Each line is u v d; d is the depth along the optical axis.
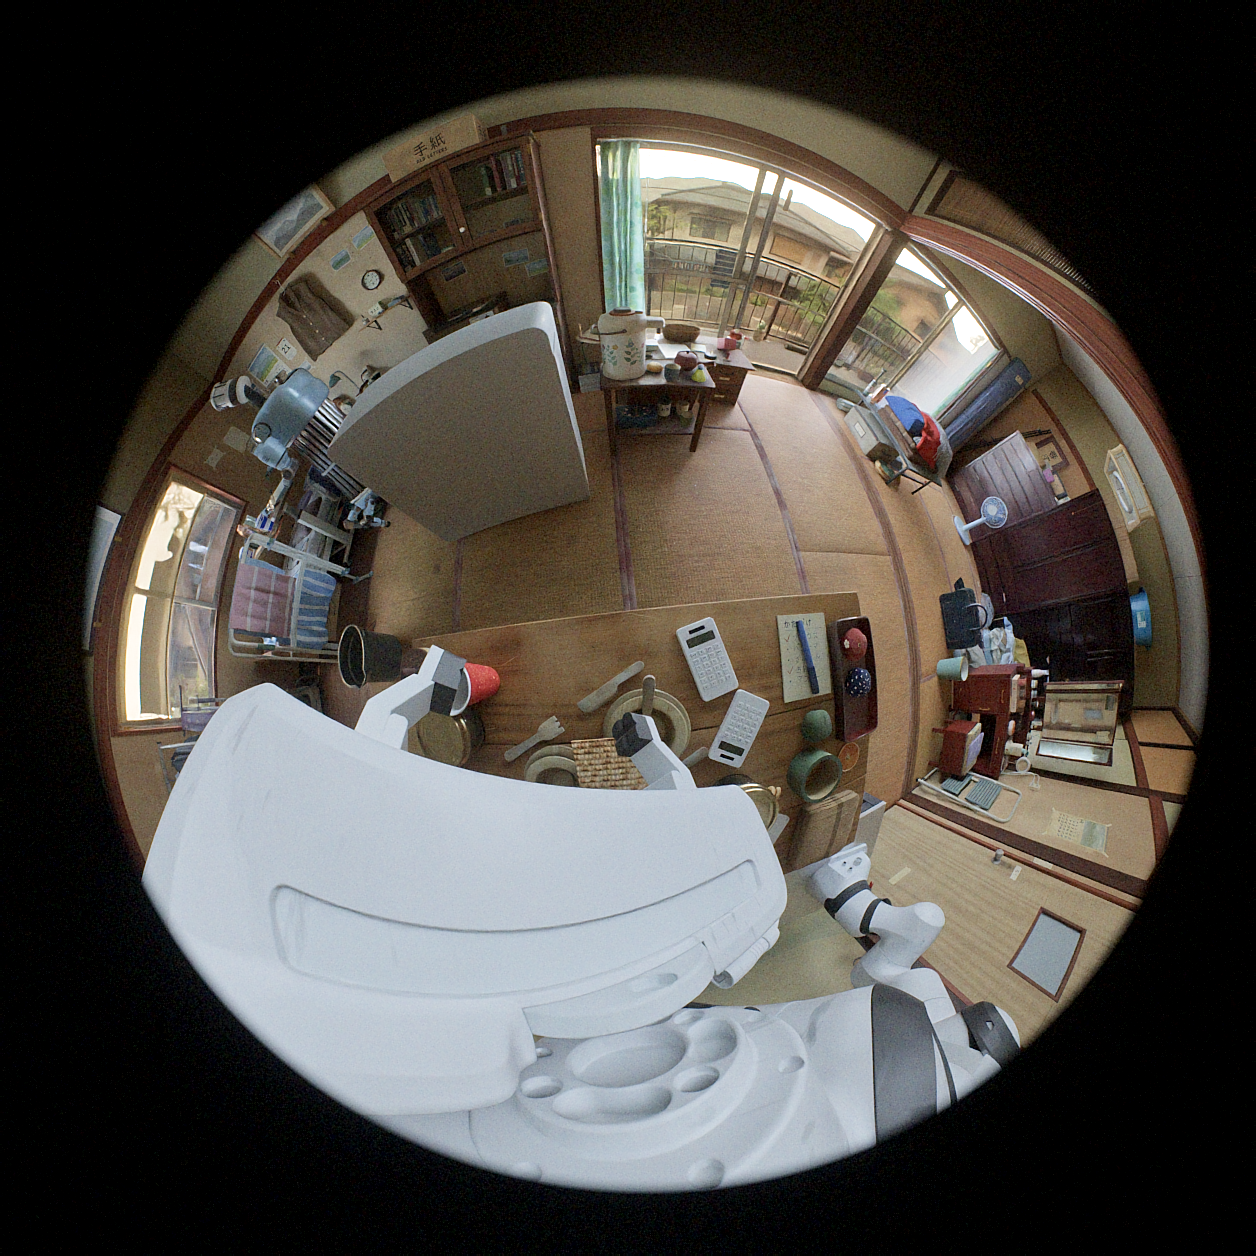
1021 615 0.754
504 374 0.403
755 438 1.253
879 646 1.140
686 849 0.067
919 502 1.309
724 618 0.404
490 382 0.409
